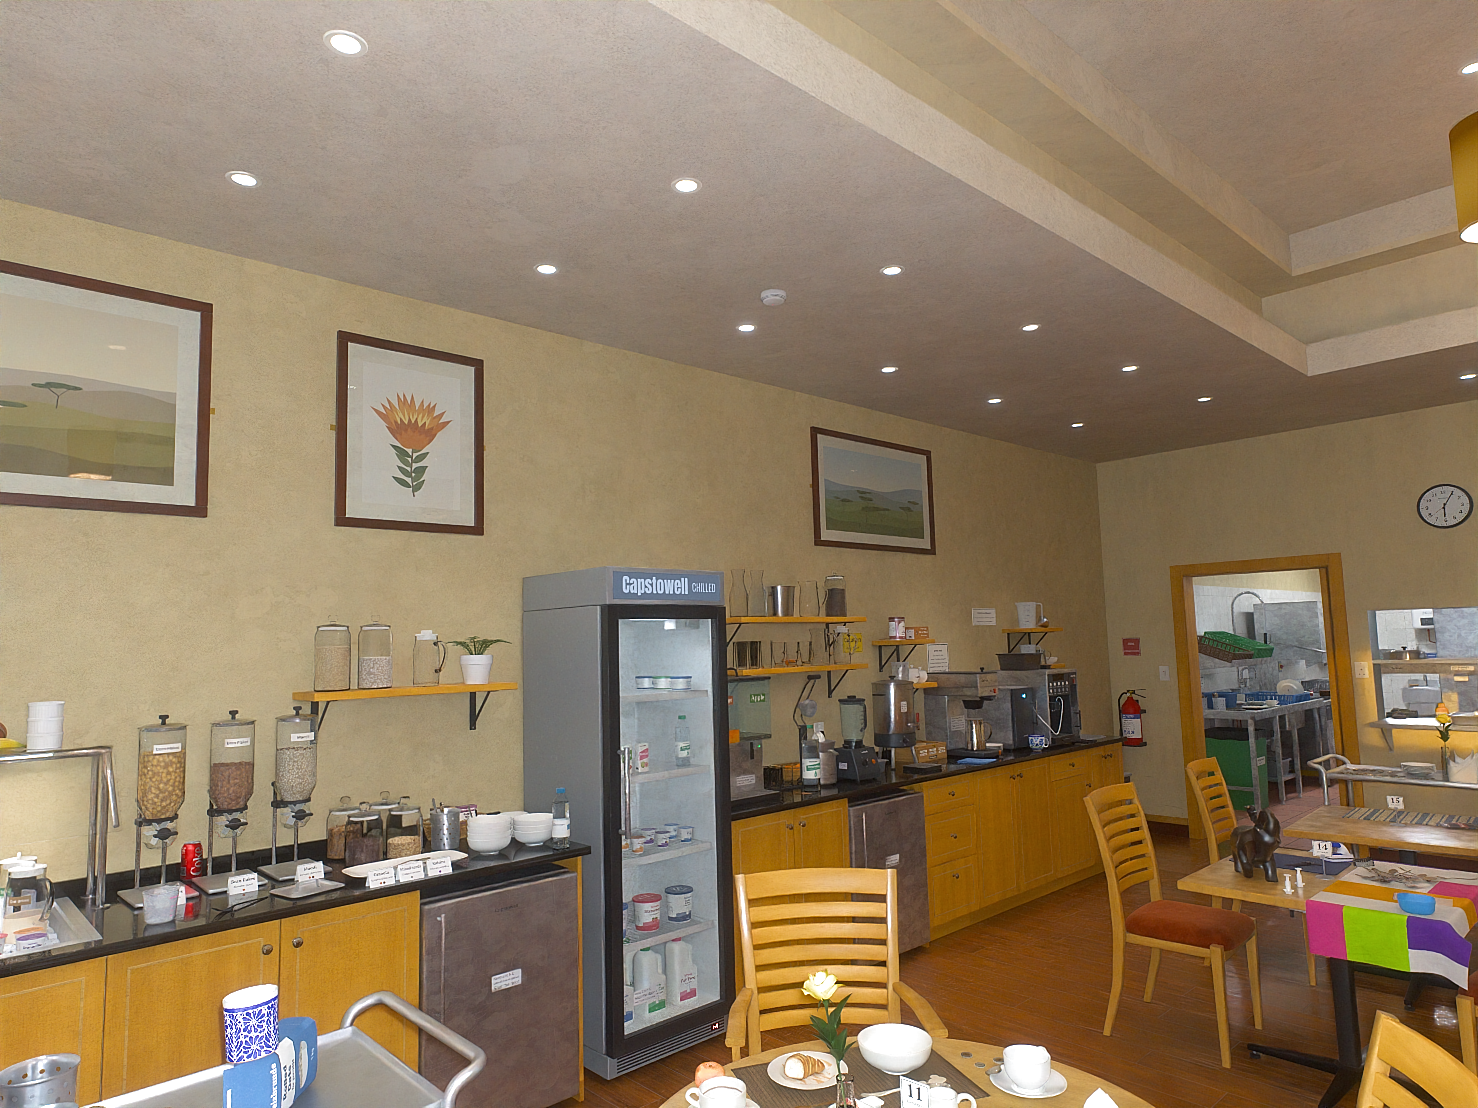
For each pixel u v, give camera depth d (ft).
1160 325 14.716
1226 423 21.798
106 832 9.141
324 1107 5.332
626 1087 11.267
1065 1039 12.273
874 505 19.261
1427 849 12.702
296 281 11.696
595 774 11.743
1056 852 19.140
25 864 8.580
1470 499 20.069
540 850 11.052
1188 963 14.967
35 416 9.725
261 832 10.860
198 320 10.862
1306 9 11.753
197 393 10.784
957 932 16.834
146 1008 8.130
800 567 17.597
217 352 10.999
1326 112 14.102
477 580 13.017
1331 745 31.393
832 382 17.415
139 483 10.307
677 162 9.345
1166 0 11.502
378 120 8.476
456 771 12.556
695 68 7.836
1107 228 12.270
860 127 8.803
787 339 14.877
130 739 10.066
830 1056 6.539
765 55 7.880
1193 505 24.432
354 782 11.629
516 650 13.336
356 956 9.363
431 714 12.388
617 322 13.886
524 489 13.662
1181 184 14.690
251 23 7.145
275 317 11.483
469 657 12.157
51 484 9.766
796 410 17.919
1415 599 20.823
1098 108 12.800
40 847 9.464
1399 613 38.161
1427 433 20.803
